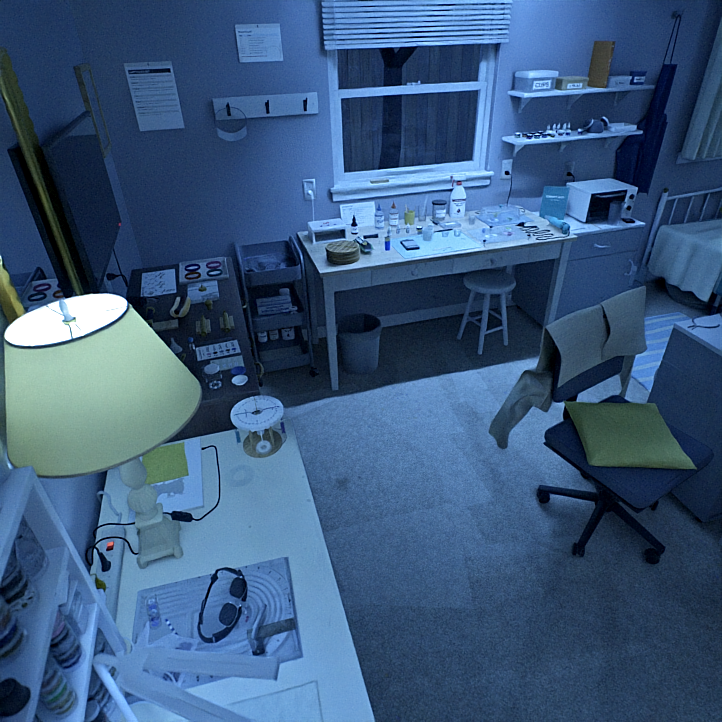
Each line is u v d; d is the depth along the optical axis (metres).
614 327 1.874
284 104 2.687
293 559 1.210
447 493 2.328
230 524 1.300
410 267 2.733
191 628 1.065
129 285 2.342
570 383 1.922
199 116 2.619
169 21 2.383
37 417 0.848
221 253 3.020
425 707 1.602
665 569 1.982
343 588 1.947
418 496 2.317
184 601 1.117
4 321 1.051
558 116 3.181
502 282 3.126
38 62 1.623
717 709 1.579
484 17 2.727
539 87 2.881
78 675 0.827
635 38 3.064
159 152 2.652
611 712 1.579
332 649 1.034
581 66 3.058
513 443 2.592
